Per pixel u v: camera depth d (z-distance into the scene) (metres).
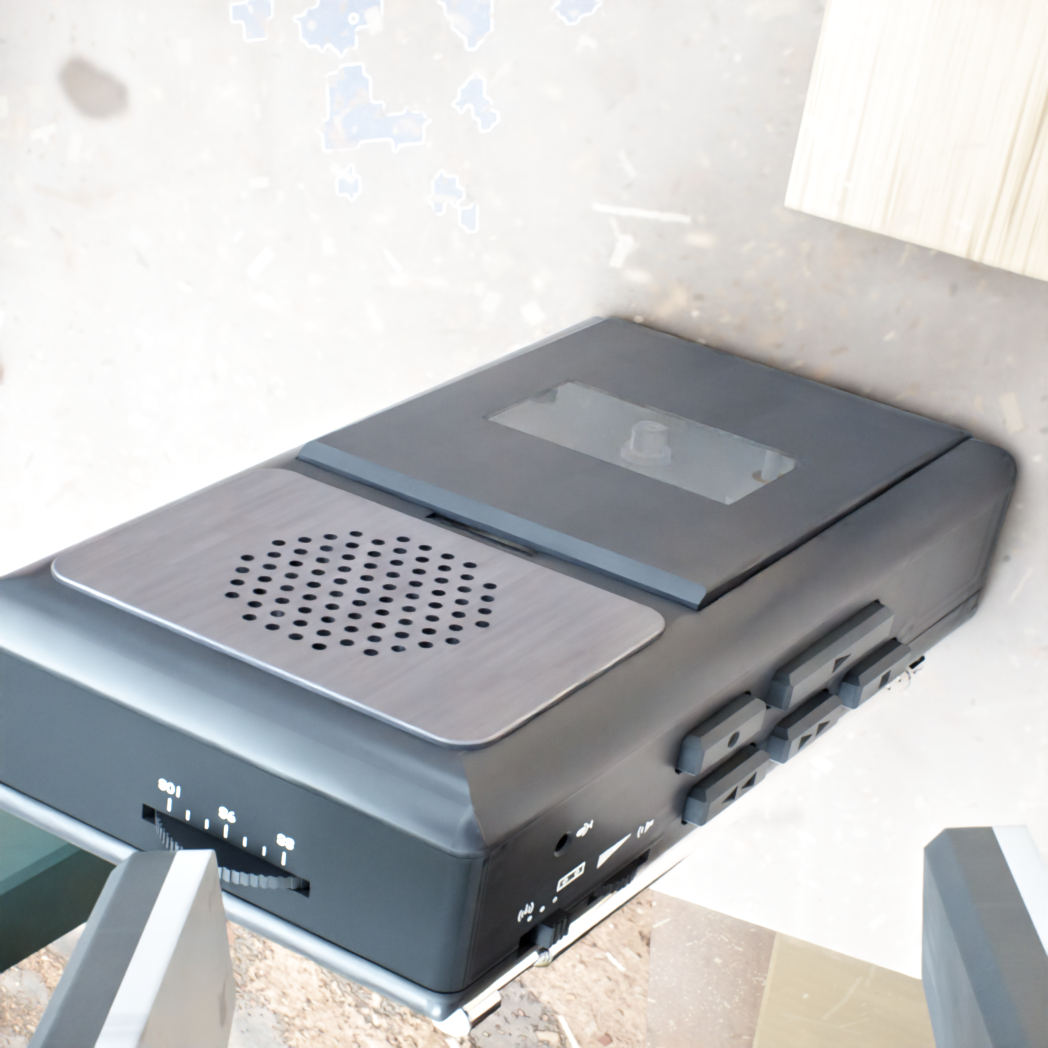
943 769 0.336
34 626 0.243
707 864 0.369
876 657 0.290
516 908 0.235
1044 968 0.186
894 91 0.283
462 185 0.338
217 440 0.387
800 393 0.309
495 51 0.325
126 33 0.360
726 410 0.301
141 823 0.246
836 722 0.283
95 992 0.189
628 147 0.320
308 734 0.229
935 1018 0.212
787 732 0.273
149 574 0.249
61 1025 0.184
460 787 0.222
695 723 0.252
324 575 0.252
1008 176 0.280
